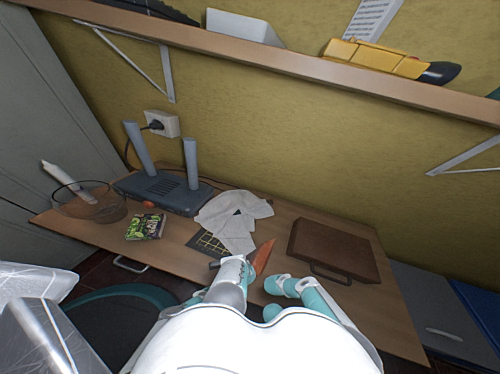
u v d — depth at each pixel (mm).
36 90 398
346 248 420
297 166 477
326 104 328
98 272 838
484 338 504
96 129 561
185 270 337
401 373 765
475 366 558
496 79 239
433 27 219
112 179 721
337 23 241
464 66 238
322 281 379
